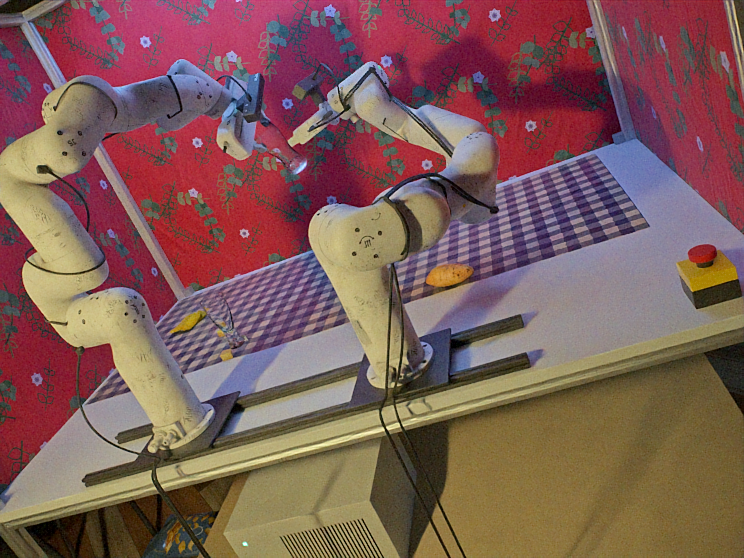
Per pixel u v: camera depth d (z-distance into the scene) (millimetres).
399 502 1625
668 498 1411
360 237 913
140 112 1202
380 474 1562
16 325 1551
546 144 1879
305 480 1615
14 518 1285
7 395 1466
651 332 957
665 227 1245
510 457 1739
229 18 1837
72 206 1871
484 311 1235
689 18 1010
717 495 1366
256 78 1423
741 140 959
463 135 1202
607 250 1257
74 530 2765
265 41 1852
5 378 1475
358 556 1529
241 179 2043
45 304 1124
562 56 1771
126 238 2065
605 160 1745
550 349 1026
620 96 1775
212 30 1857
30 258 1107
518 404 1935
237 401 1268
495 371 1015
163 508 2640
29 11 1868
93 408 1613
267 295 1870
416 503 1724
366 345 1064
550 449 1704
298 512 1510
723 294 945
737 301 939
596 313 1067
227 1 1818
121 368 1138
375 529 1484
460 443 1879
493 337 1133
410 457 1915
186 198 2095
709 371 1724
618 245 1257
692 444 1521
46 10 1861
